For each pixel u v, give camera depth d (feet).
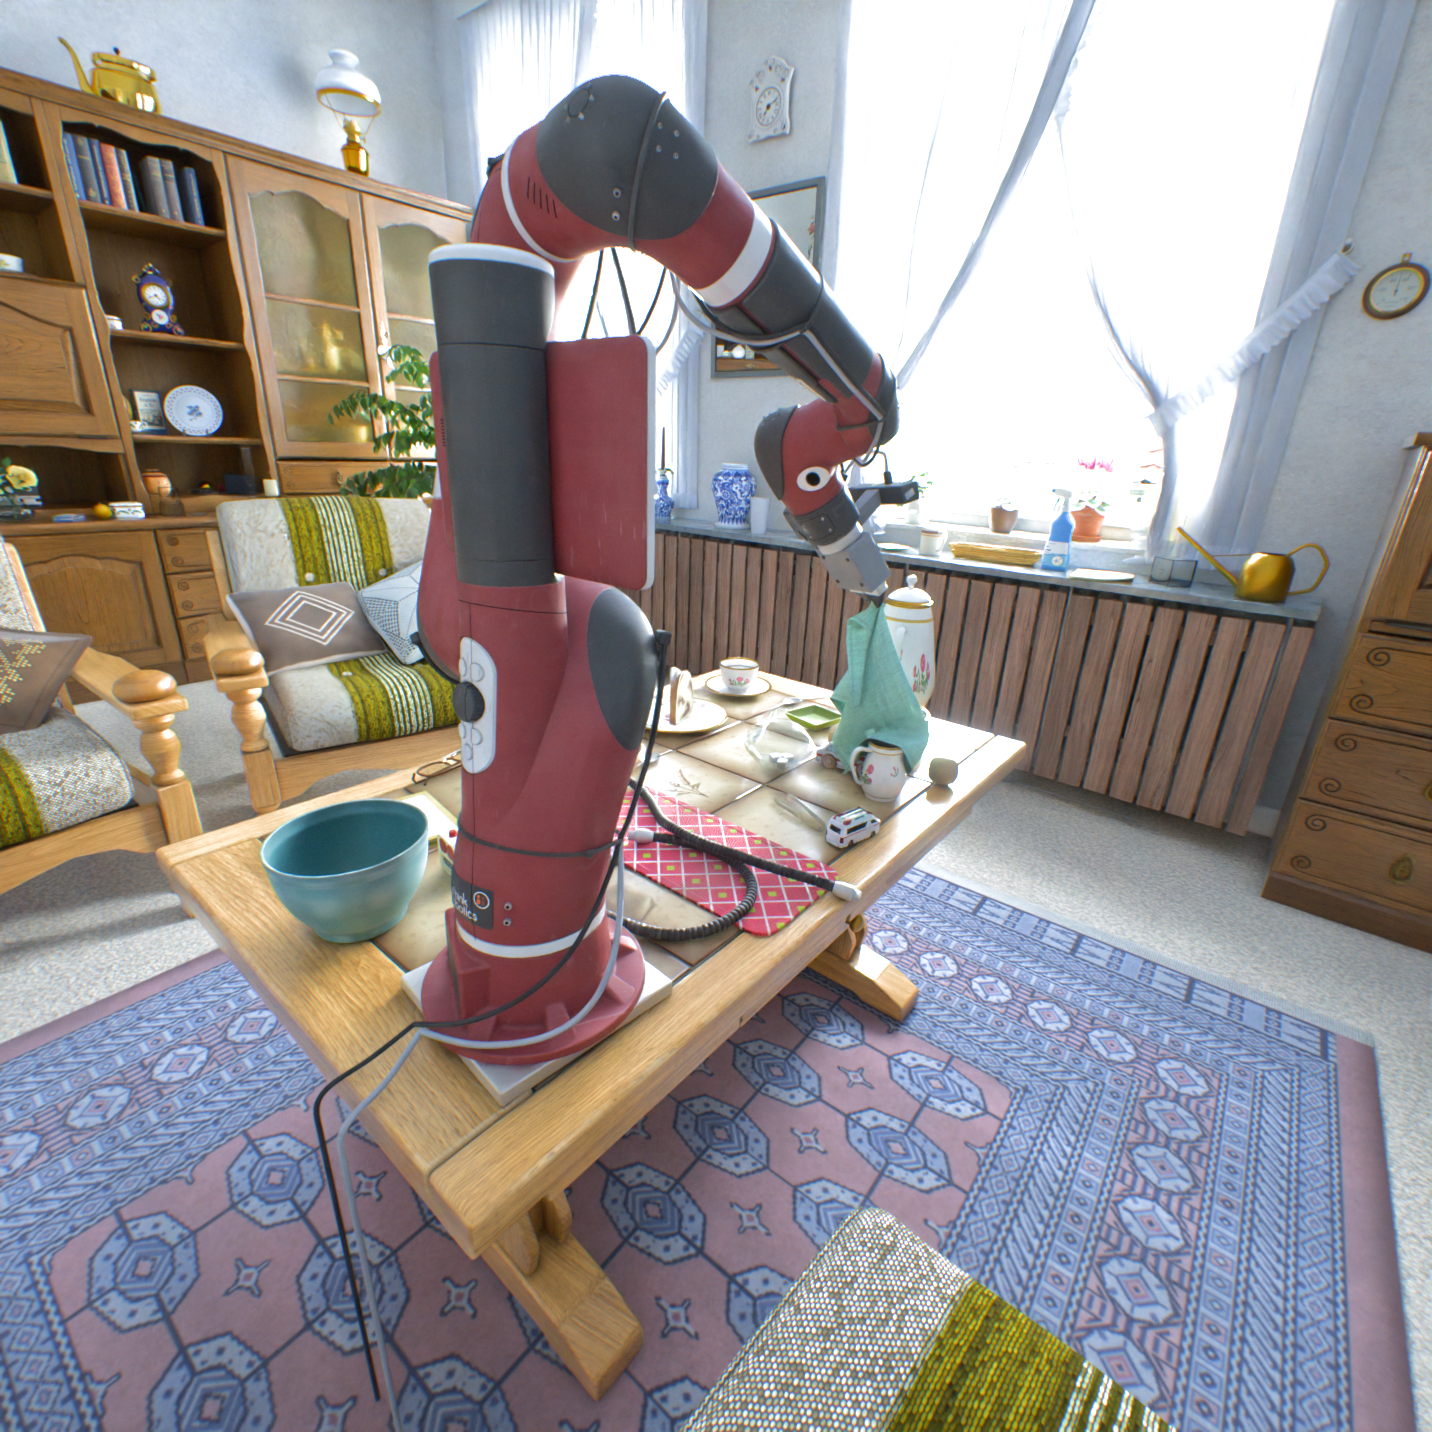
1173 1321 3.125
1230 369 6.459
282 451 10.848
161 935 5.251
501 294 1.505
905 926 5.653
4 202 8.643
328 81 10.374
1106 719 7.209
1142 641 6.831
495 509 1.652
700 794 3.652
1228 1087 4.311
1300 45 5.773
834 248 8.503
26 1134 3.731
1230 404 6.593
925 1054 4.459
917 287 7.974
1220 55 6.039
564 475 1.681
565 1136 1.835
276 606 6.626
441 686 6.394
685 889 2.846
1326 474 6.376
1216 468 6.792
